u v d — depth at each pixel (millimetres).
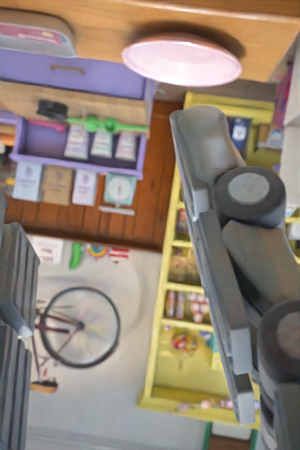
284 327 88
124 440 4655
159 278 4695
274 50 530
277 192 108
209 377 4608
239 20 474
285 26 475
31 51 588
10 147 3250
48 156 2405
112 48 586
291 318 89
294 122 572
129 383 4671
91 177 2315
